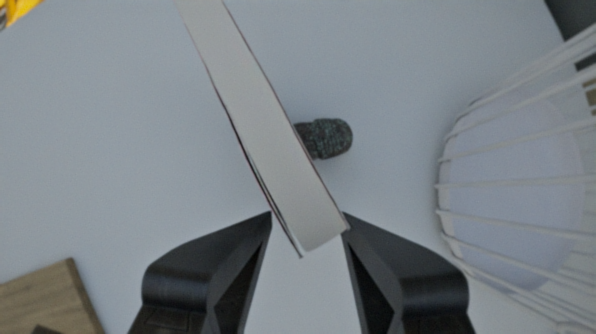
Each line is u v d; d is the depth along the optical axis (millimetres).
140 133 317
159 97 321
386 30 346
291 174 116
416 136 340
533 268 160
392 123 339
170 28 326
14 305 274
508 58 360
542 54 368
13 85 306
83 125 312
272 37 334
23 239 297
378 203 332
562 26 401
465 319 63
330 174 330
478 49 356
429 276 69
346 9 343
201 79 325
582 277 354
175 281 70
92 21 319
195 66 326
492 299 338
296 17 338
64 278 284
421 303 65
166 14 327
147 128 318
